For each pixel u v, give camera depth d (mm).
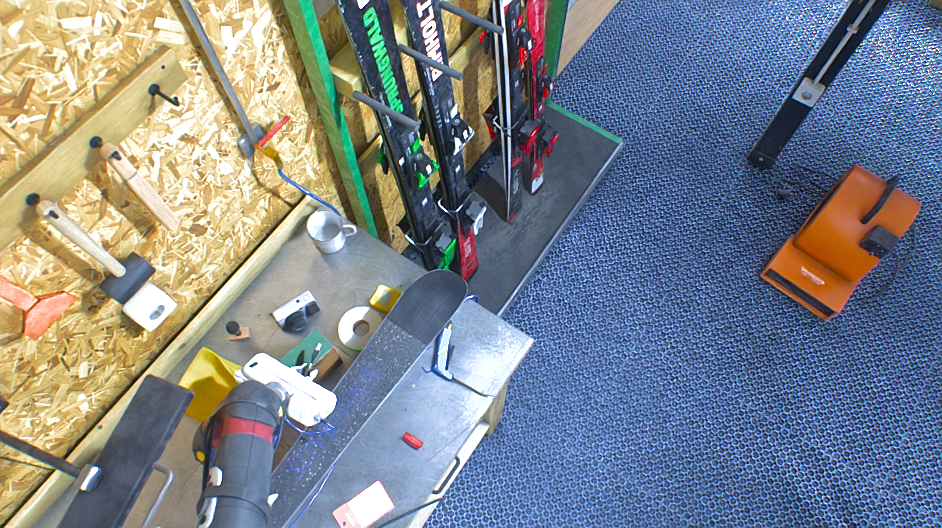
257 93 1349
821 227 2358
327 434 1342
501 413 2264
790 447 2335
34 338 1110
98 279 1243
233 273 1635
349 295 1627
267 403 1065
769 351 2488
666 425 2364
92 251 1103
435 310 1452
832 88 3012
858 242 2305
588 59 3114
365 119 1785
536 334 2526
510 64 1904
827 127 2921
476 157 2739
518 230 2675
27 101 930
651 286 2605
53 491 1400
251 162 1456
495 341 1570
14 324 1125
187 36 1115
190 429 1490
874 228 2252
